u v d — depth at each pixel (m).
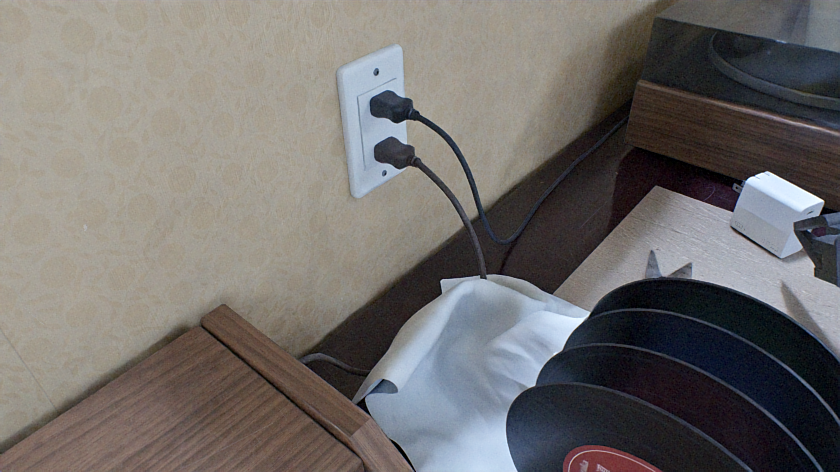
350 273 0.558
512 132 0.697
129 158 0.345
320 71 0.432
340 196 0.504
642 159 0.778
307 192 0.471
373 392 0.458
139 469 0.320
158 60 0.336
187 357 0.382
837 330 0.533
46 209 0.320
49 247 0.330
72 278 0.347
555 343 0.417
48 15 0.285
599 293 0.580
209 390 0.360
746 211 0.626
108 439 0.336
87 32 0.301
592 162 0.776
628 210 0.690
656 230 0.655
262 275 0.468
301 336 0.538
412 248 0.626
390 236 0.586
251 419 0.343
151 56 0.332
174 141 0.363
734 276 0.593
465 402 0.467
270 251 0.465
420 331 0.443
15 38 0.279
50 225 0.325
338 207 0.507
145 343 0.406
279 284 0.488
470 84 0.589
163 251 0.388
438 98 0.557
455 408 0.475
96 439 0.336
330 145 0.470
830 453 0.301
